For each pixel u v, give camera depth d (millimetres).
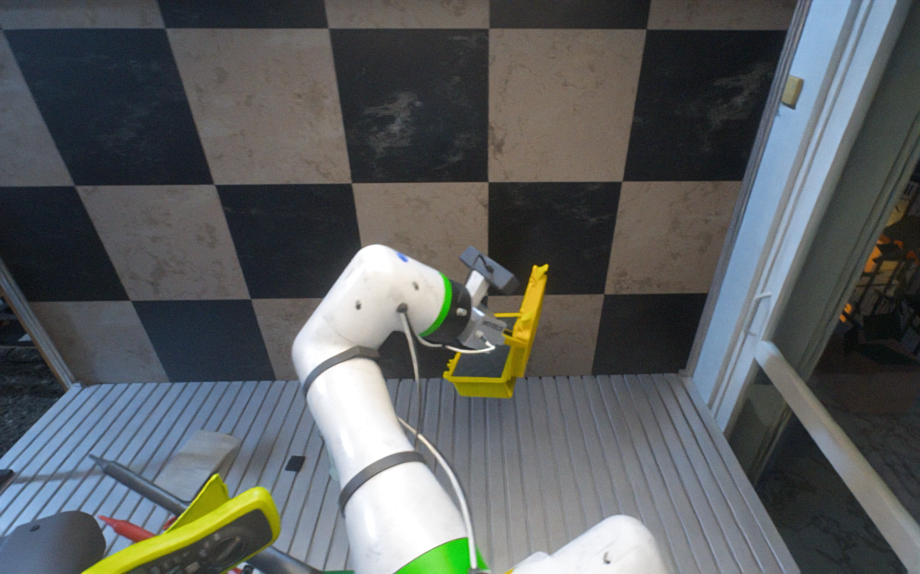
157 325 1262
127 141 1003
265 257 1163
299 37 909
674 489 1087
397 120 999
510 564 955
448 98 978
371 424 553
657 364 1394
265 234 1130
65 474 1112
